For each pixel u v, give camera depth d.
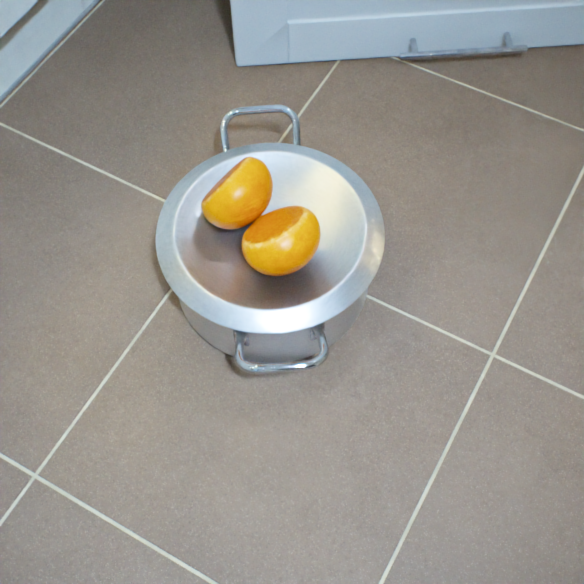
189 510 1.049
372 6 1.343
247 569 1.012
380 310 1.189
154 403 1.123
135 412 1.117
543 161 1.320
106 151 1.343
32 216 1.281
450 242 1.246
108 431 1.104
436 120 1.366
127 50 1.457
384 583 1.002
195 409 1.118
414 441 1.091
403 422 1.104
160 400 1.125
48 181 1.314
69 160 1.335
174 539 1.031
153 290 1.211
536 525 1.034
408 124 1.363
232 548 1.025
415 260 1.231
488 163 1.320
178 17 1.496
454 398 1.120
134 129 1.366
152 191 1.302
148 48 1.458
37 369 1.150
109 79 1.423
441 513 1.043
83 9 1.494
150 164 1.329
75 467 1.079
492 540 1.026
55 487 1.068
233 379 1.139
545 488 1.057
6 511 1.053
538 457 1.078
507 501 1.050
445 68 1.424
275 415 1.112
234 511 1.048
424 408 1.114
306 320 1.034
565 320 1.178
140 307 1.197
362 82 1.411
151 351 1.162
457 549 1.021
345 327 1.142
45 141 1.356
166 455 1.086
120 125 1.371
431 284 1.210
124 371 1.147
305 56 1.418
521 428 1.098
